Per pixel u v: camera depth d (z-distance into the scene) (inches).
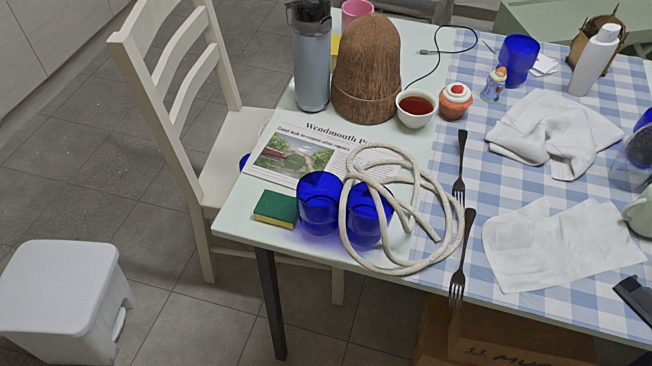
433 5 71.40
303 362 57.51
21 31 74.65
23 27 74.84
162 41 99.28
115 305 55.88
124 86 89.69
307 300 62.68
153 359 57.36
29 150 78.65
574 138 39.99
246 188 36.90
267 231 34.38
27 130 81.59
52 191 73.31
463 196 36.74
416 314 61.80
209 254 58.20
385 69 38.57
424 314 56.65
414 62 47.89
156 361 57.21
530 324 43.99
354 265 32.81
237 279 64.37
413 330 60.41
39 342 50.86
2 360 56.99
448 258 33.27
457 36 50.98
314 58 38.08
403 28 51.79
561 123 40.16
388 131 41.38
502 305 31.10
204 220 52.99
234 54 97.06
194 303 62.05
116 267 55.36
